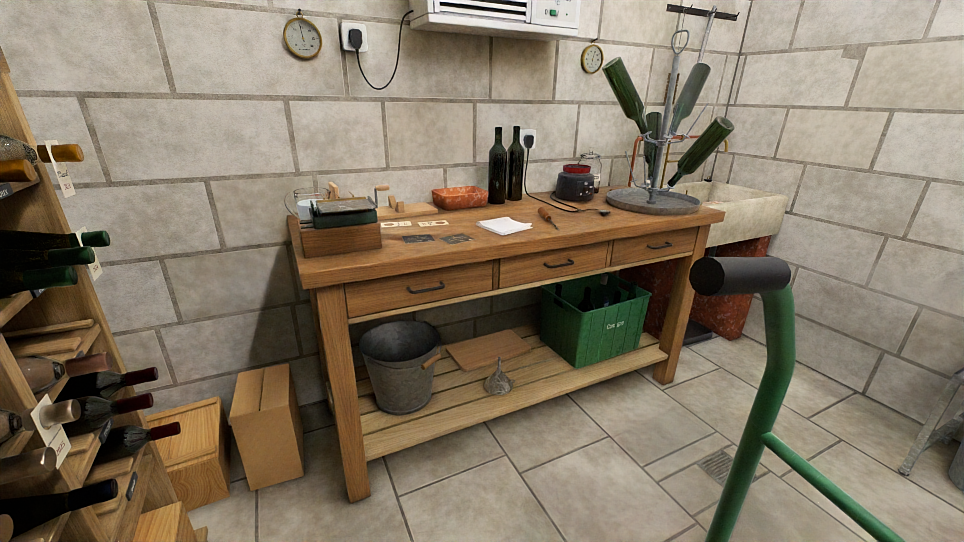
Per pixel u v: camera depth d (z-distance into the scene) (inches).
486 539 51.42
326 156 59.63
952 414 67.78
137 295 55.52
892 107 68.14
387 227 54.98
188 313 59.06
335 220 44.21
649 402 75.30
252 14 50.25
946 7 61.11
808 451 65.48
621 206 66.41
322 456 62.64
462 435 67.08
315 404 73.06
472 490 57.76
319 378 71.96
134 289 55.12
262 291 62.46
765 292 14.37
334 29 54.49
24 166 23.38
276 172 57.55
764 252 87.93
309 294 62.92
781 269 13.98
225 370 64.30
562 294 80.21
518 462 62.34
